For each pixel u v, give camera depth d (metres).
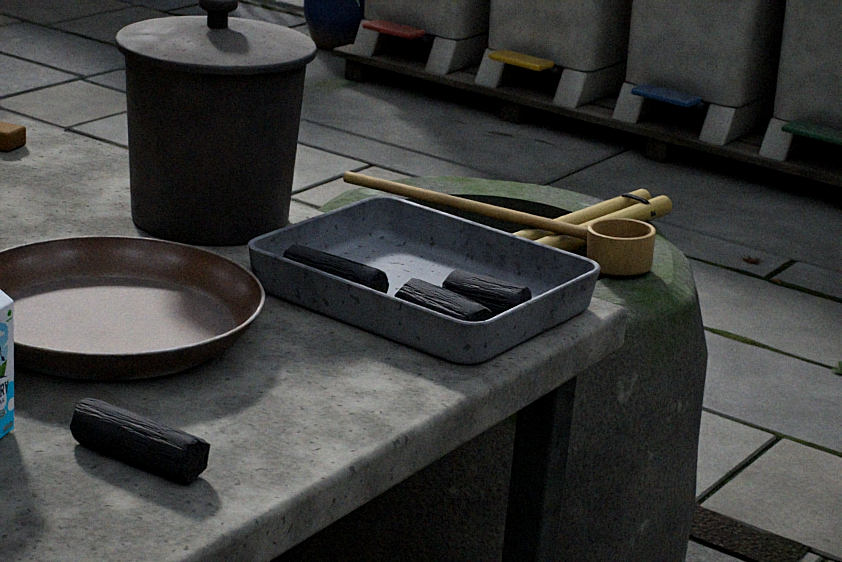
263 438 1.093
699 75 3.916
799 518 2.495
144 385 1.148
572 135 4.124
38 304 1.238
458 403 1.162
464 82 4.212
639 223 1.756
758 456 2.677
